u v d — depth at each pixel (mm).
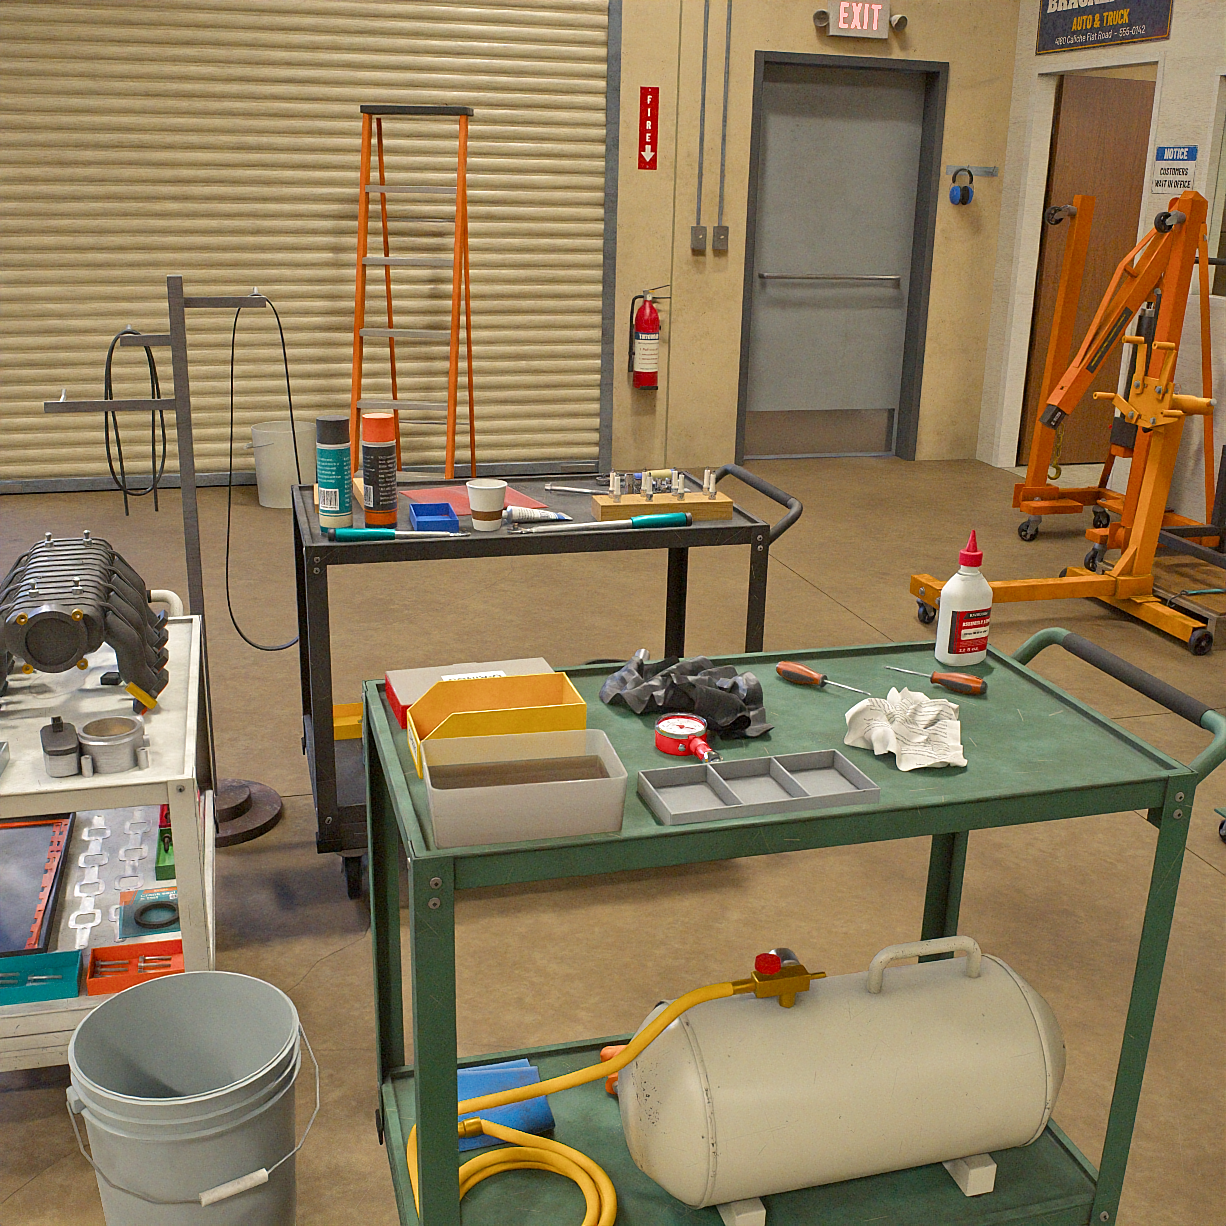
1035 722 1703
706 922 2849
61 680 2391
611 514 2831
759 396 7497
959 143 7222
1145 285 5465
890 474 7332
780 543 5866
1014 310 7333
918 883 3029
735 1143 1559
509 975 2641
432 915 1323
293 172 6319
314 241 6436
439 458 6919
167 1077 1999
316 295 6515
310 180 6348
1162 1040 2475
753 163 6943
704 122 6823
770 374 7475
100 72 5967
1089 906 2943
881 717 1607
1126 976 2679
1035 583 4760
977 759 1588
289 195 6342
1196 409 4710
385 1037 1925
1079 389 5527
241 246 6355
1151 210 6181
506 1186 1731
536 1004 2550
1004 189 7351
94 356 6324
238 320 6453
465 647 4476
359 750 3043
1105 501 5864
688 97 6764
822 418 7638
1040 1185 1751
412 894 1320
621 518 2839
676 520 2784
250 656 4341
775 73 6978
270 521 6022
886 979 1725
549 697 1624
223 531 5837
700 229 6937
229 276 6379
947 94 7121
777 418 7564
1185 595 4788
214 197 6257
